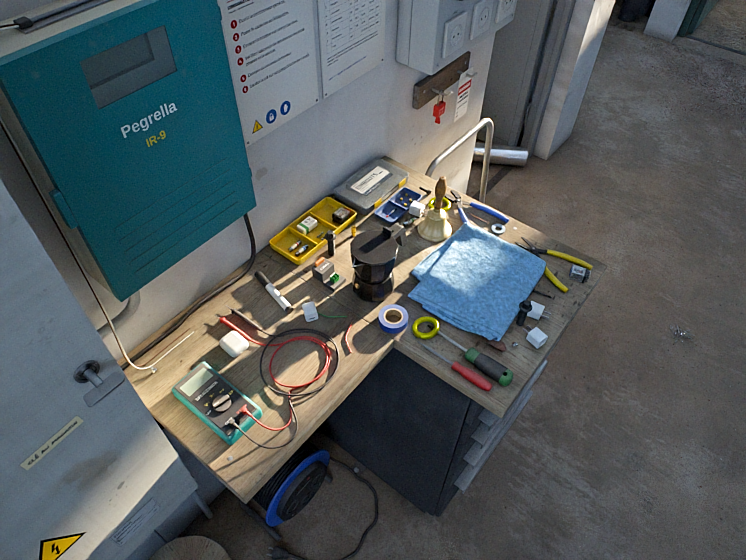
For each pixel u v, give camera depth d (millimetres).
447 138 1787
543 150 2874
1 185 477
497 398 1028
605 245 2493
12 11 640
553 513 1722
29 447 657
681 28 3816
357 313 1157
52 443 684
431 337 1104
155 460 891
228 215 968
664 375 2049
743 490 1765
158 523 1003
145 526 971
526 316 1153
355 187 1376
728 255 2455
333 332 1125
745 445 1867
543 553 1645
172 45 713
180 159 820
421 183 1434
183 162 827
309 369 1068
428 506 1627
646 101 3288
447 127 1746
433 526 1697
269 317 1150
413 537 1676
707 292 2313
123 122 713
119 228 792
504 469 1816
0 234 499
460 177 2049
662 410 1955
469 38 1338
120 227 792
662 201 2693
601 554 1642
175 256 914
